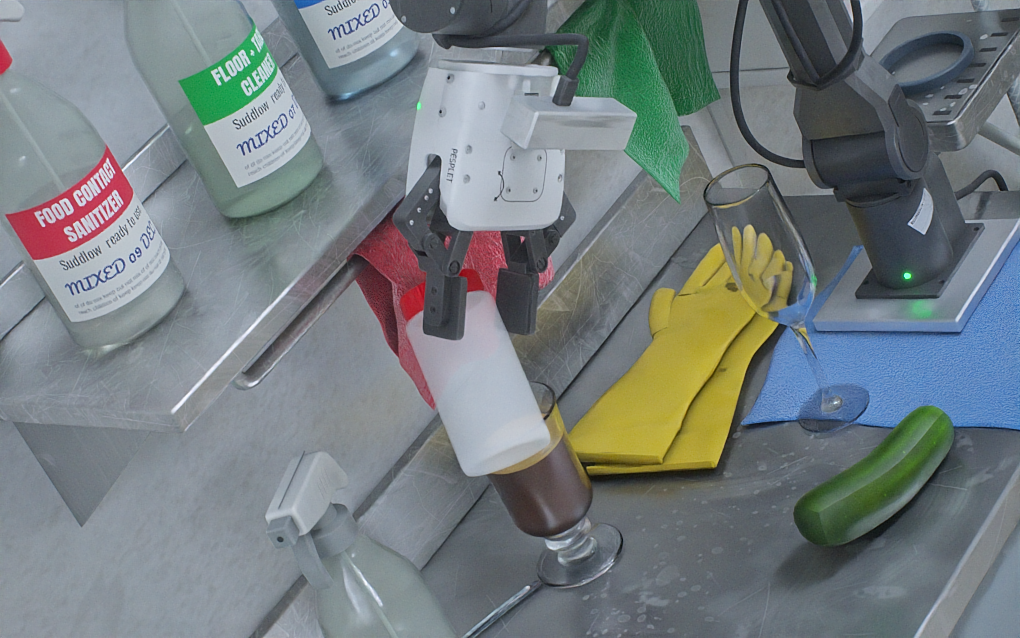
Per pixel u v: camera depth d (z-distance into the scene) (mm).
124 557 1728
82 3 1693
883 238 1914
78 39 1691
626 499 1896
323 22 1682
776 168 2324
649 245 2148
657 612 1764
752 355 1976
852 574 1706
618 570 1825
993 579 1721
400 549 1915
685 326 2031
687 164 2188
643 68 1795
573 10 1720
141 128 1734
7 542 1651
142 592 1741
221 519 1797
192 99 1568
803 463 1838
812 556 1741
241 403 1810
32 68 1661
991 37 2356
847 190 1914
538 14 1497
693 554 1802
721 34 2137
